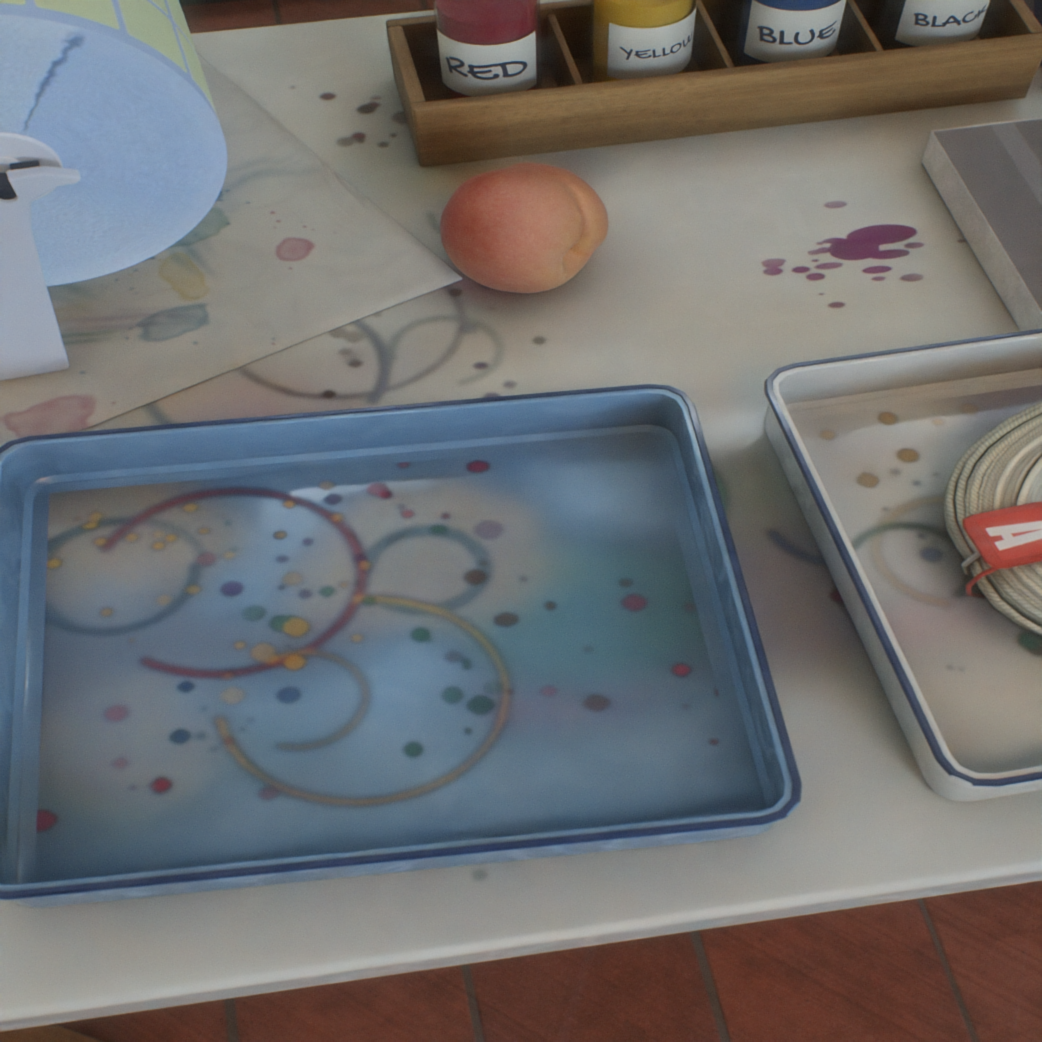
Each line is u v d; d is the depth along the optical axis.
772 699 0.596
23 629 0.658
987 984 1.347
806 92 0.828
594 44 0.822
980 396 0.730
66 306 0.775
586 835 0.564
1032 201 0.776
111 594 0.669
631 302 0.774
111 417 0.732
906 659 0.646
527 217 0.714
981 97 0.856
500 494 0.699
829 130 0.849
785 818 0.572
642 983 1.351
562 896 0.590
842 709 0.637
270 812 0.608
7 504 0.670
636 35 0.792
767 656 0.652
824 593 0.670
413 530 0.687
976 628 0.654
